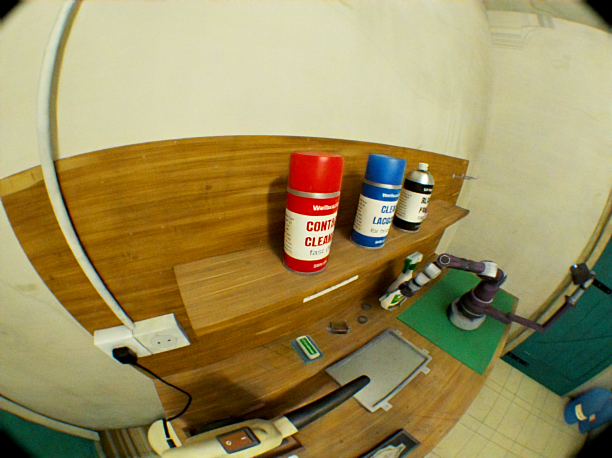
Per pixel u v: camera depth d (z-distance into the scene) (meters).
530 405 0.468
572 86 0.324
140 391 0.397
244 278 0.290
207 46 0.179
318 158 0.222
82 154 0.155
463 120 0.672
